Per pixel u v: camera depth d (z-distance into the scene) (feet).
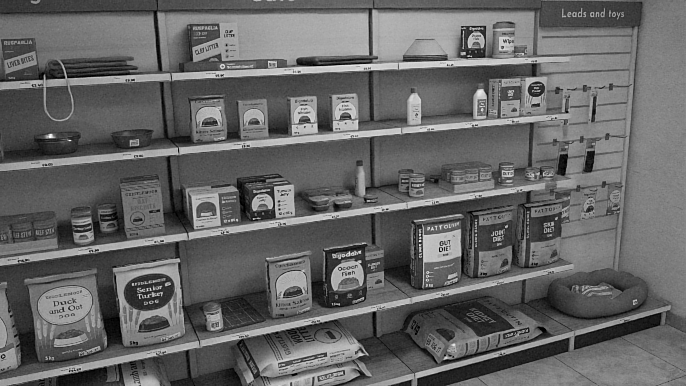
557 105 11.608
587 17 11.309
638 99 12.242
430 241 9.735
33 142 8.256
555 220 10.689
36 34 7.993
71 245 7.762
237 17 8.962
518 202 11.736
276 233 9.929
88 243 7.804
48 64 7.390
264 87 9.342
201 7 8.629
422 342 10.574
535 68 11.195
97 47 8.317
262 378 9.158
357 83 9.921
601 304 11.380
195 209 8.253
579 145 12.034
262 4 8.952
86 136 8.504
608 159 12.417
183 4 8.527
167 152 7.993
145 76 7.779
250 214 8.584
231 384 9.634
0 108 8.012
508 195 11.605
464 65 9.568
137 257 9.138
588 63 11.689
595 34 11.608
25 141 8.214
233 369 10.077
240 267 9.812
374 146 10.223
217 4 8.705
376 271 9.964
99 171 8.670
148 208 8.018
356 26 9.707
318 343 9.426
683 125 11.366
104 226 8.210
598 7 11.361
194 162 9.170
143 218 8.016
